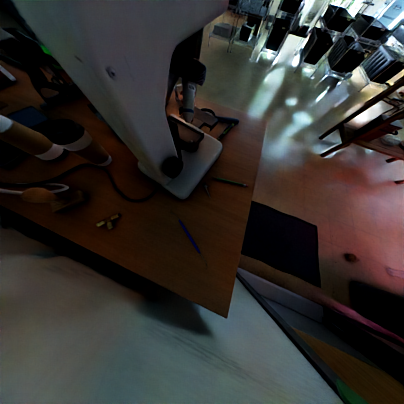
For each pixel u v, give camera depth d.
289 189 1.199
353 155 1.513
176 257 0.219
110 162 0.287
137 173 0.285
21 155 0.267
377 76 2.085
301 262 0.919
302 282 0.866
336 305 0.827
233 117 0.411
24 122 0.300
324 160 1.424
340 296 0.852
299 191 1.200
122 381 0.106
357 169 1.413
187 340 0.168
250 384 0.148
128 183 0.272
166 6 0.068
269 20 3.396
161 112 0.110
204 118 0.217
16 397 0.079
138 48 0.068
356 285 0.863
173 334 0.168
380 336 0.702
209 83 1.918
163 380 0.118
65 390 0.089
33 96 0.361
